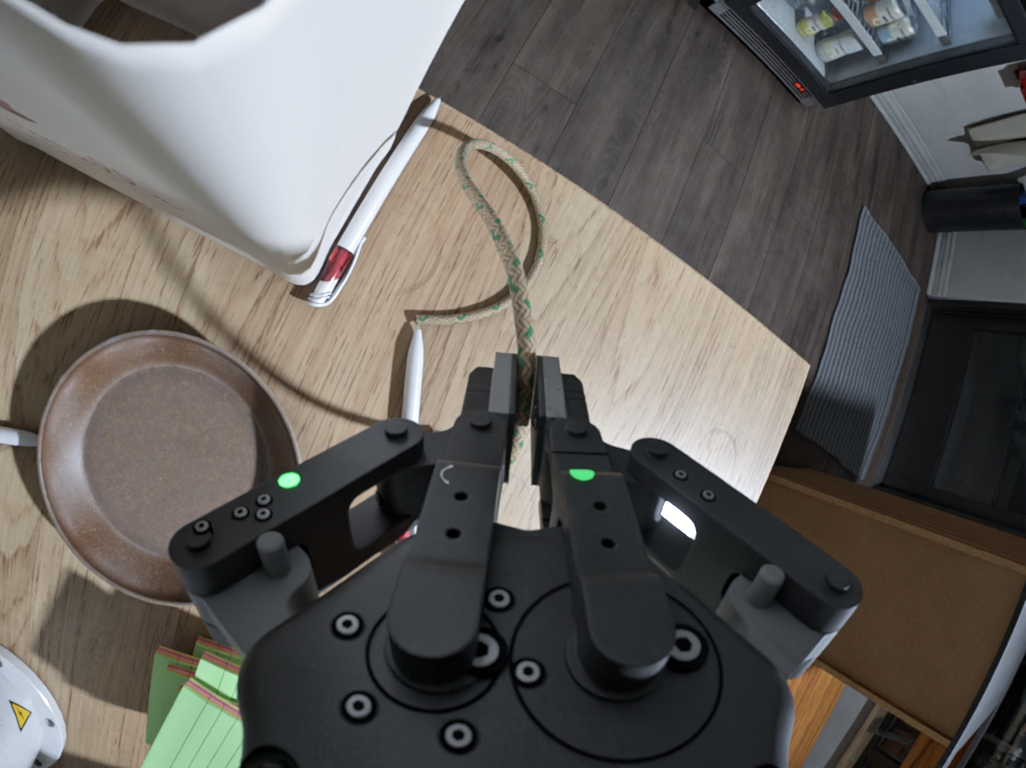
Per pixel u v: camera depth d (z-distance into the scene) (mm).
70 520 201
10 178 177
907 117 1519
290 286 249
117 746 230
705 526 94
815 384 1523
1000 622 597
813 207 1438
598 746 54
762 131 1317
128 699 233
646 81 1149
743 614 80
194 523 78
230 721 193
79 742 219
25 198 183
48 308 198
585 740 54
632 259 322
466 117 270
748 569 87
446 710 57
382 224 262
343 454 100
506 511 314
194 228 212
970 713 576
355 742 51
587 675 62
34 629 206
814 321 1497
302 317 254
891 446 1818
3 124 139
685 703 59
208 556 72
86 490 213
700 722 56
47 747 200
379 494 112
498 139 278
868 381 1669
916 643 744
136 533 227
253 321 244
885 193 1611
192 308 231
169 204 136
